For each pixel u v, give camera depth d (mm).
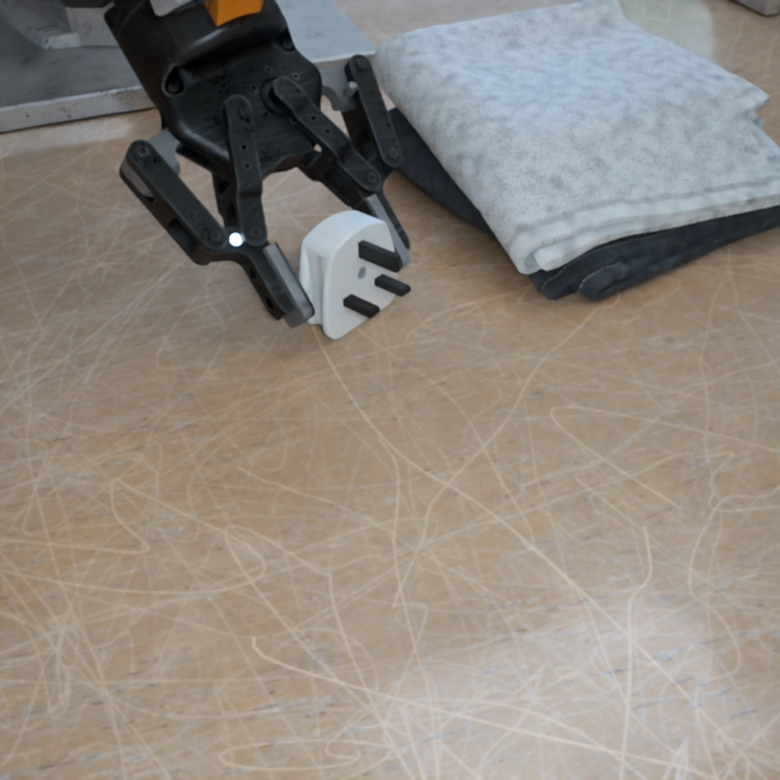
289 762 285
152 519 365
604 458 384
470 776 280
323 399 418
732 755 283
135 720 297
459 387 422
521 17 596
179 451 394
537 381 424
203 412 413
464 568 342
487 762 283
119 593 337
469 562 344
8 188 586
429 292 482
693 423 399
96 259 517
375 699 301
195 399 421
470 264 502
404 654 314
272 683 307
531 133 487
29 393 427
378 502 369
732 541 348
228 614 329
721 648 312
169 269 506
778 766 279
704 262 498
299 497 372
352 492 373
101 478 383
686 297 473
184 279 498
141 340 456
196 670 311
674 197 486
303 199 564
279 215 549
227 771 283
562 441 393
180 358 444
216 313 473
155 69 425
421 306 473
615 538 351
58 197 575
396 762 284
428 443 394
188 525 362
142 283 496
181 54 417
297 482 378
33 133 650
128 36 428
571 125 491
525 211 466
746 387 417
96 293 490
